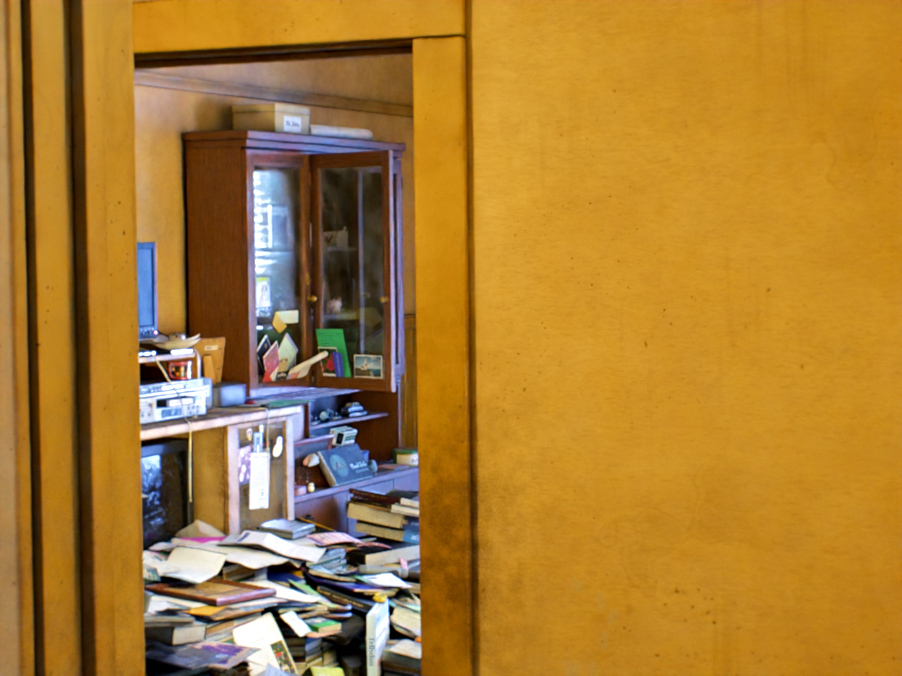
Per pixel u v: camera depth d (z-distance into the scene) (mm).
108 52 1506
